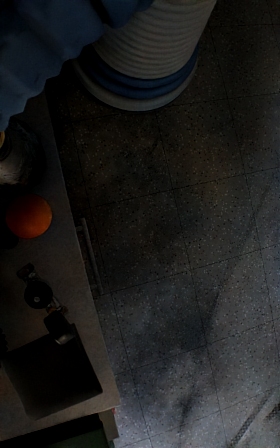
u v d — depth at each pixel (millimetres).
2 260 562
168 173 1551
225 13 1618
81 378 586
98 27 198
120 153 1496
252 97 1656
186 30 1006
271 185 1685
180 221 1567
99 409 605
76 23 186
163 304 1552
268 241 1684
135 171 1514
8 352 557
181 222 1569
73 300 593
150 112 1527
